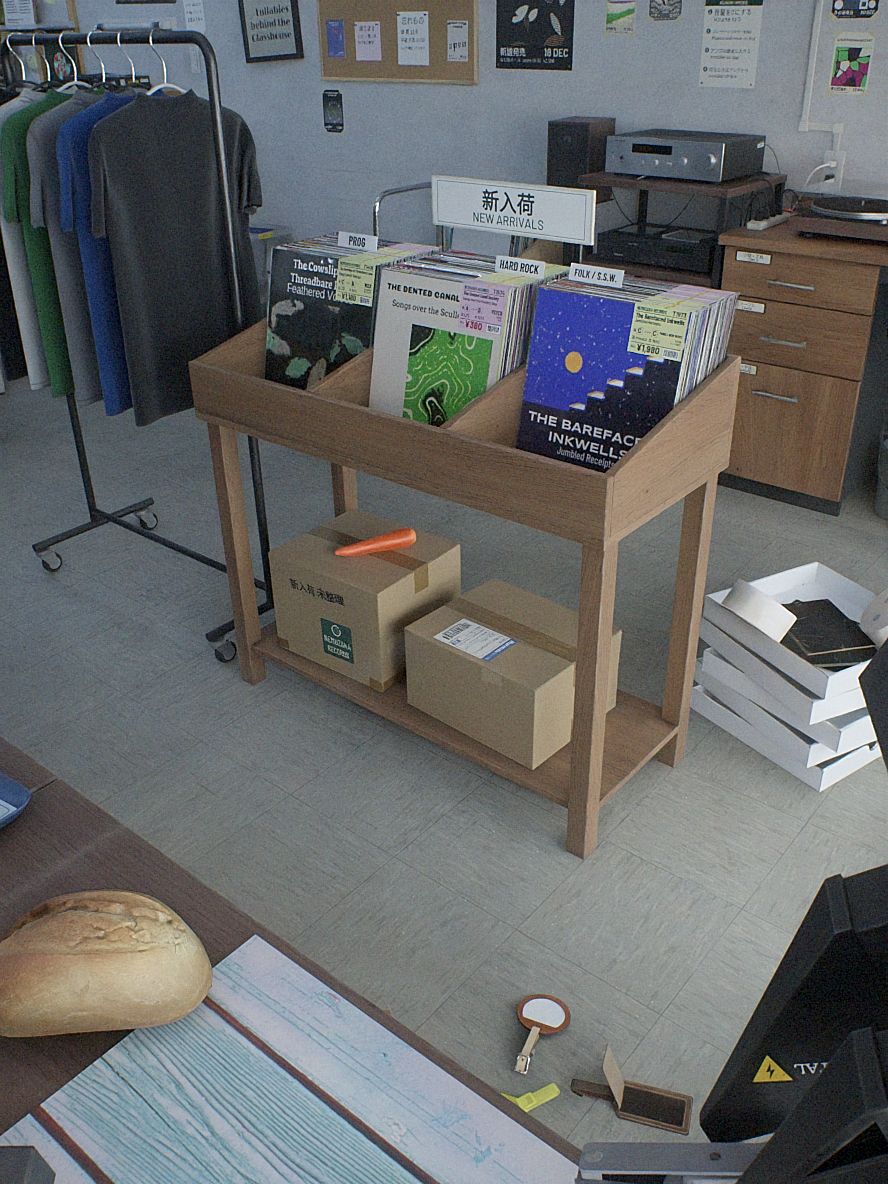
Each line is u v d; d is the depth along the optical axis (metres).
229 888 2.003
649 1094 1.602
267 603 2.756
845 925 0.291
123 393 2.528
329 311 2.196
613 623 2.840
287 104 4.881
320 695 2.565
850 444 3.244
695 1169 0.310
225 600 2.987
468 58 4.149
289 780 2.284
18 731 2.454
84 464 3.125
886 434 3.466
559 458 1.952
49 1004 0.623
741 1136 0.327
